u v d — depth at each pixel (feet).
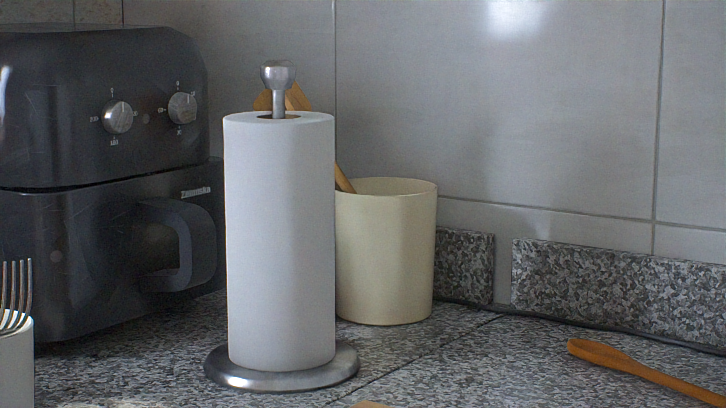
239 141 3.339
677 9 3.787
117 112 3.590
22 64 3.474
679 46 3.802
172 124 3.860
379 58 4.460
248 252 3.385
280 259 3.366
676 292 3.844
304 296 3.407
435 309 4.222
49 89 3.476
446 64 4.299
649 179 3.929
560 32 4.026
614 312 3.980
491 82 4.206
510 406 3.269
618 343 3.830
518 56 4.130
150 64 3.770
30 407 2.706
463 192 4.344
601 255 3.974
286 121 3.335
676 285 3.840
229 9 4.840
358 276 3.996
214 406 3.269
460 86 4.281
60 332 3.568
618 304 3.967
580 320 4.057
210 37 4.921
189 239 3.654
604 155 4.007
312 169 3.354
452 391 3.387
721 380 3.479
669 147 3.873
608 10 3.917
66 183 3.542
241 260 3.406
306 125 3.318
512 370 3.568
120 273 3.733
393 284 3.980
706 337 3.811
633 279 3.922
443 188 4.390
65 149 3.524
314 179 3.364
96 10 5.056
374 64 4.477
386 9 4.408
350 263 4.006
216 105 4.961
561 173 4.108
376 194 4.281
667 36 3.819
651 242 3.965
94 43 3.617
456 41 4.261
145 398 3.331
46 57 3.487
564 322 4.034
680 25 3.789
